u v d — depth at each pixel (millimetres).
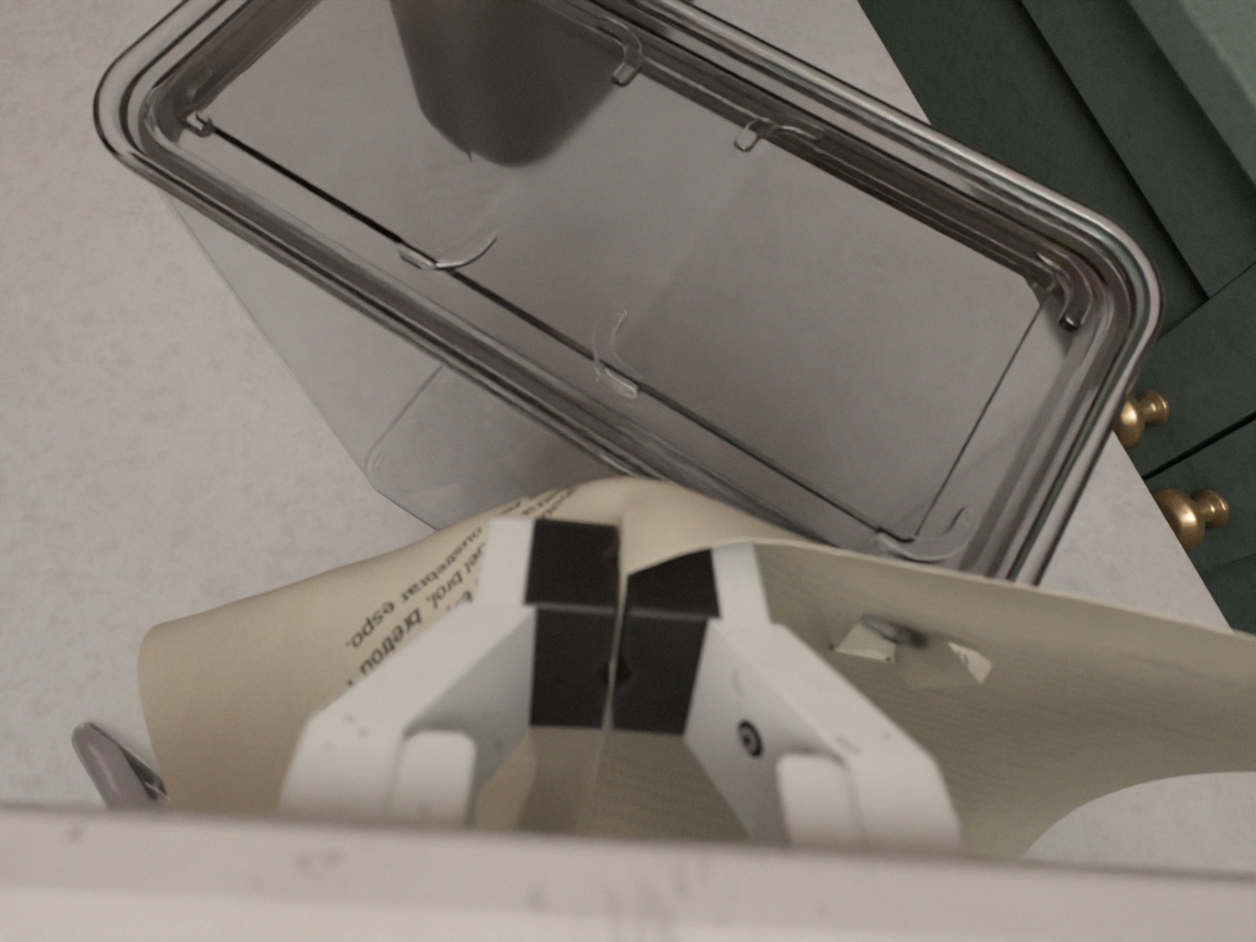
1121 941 52
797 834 65
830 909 52
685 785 230
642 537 91
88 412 364
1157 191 415
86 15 440
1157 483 466
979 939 51
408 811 63
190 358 374
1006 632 114
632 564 87
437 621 81
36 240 392
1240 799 327
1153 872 58
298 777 65
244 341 378
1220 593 455
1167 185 409
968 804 217
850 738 73
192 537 346
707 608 87
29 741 317
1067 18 440
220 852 51
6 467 354
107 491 352
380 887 50
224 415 366
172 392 368
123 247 393
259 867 51
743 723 83
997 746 188
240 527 349
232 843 52
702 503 97
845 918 51
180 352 375
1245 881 57
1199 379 421
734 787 88
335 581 147
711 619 86
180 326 380
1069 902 54
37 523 346
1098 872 57
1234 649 91
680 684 91
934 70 568
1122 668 114
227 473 356
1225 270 391
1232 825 323
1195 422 430
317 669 134
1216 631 86
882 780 70
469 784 65
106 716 321
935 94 573
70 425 361
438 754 67
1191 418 432
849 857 56
